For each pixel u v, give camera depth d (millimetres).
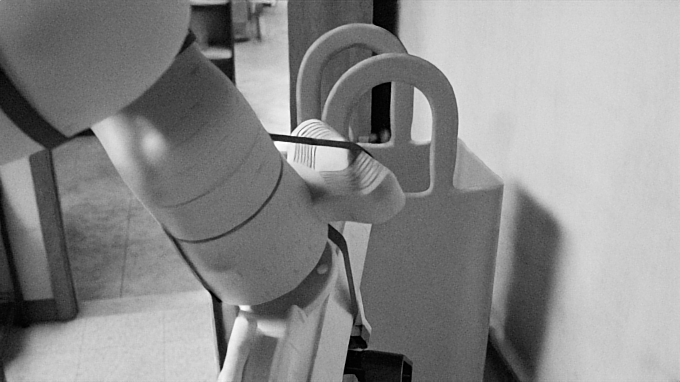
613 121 855
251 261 356
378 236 915
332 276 405
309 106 1014
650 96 777
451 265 956
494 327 1277
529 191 1099
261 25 7228
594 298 932
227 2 4531
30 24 242
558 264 1024
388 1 1757
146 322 2755
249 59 6524
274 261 361
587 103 910
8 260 2584
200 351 2593
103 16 248
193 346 2620
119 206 3704
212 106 319
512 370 1114
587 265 944
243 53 6738
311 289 402
